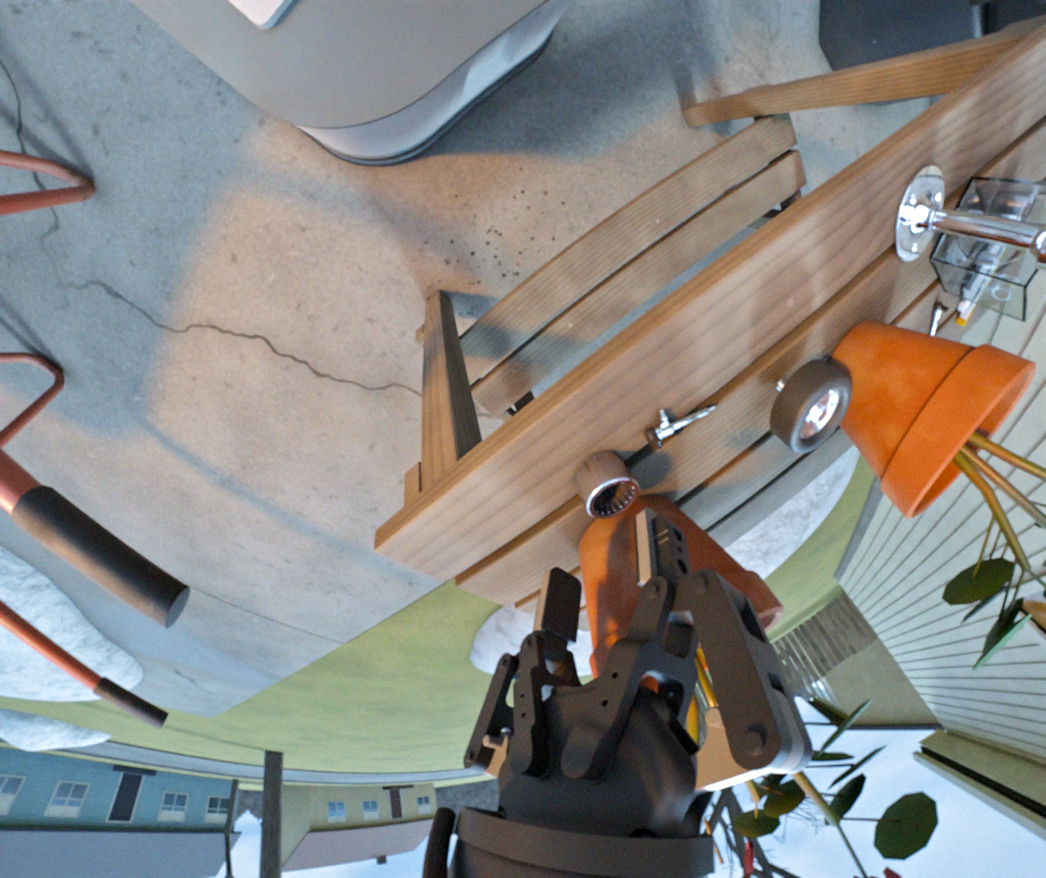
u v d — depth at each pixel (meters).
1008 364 0.090
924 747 1.958
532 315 0.493
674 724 0.082
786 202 0.466
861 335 0.176
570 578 0.180
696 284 0.158
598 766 0.073
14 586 0.637
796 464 0.281
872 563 2.435
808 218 0.131
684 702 0.092
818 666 4.898
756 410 0.216
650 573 0.115
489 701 0.140
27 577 0.680
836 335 0.188
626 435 0.201
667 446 0.216
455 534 0.222
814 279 0.156
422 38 0.188
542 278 0.460
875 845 0.084
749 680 0.061
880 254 0.150
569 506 0.237
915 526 1.580
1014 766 0.939
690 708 0.166
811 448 0.186
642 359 0.170
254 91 0.178
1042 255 0.072
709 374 0.186
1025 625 0.815
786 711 0.056
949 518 1.224
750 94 0.318
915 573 1.754
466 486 0.198
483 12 0.181
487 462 0.191
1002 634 0.087
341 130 0.248
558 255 0.449
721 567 0.174
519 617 1.423
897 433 0.145
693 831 0.053
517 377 0.554
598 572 0.214
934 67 0.125
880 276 0.162
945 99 0.090
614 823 0.060
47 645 0.247
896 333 0.154
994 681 1.107
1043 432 0.574
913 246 0.147
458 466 0.203
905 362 0.141
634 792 0.063
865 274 0.164
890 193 0.122
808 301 0.166
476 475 0.194
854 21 0.278
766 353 0.195
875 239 0.142
